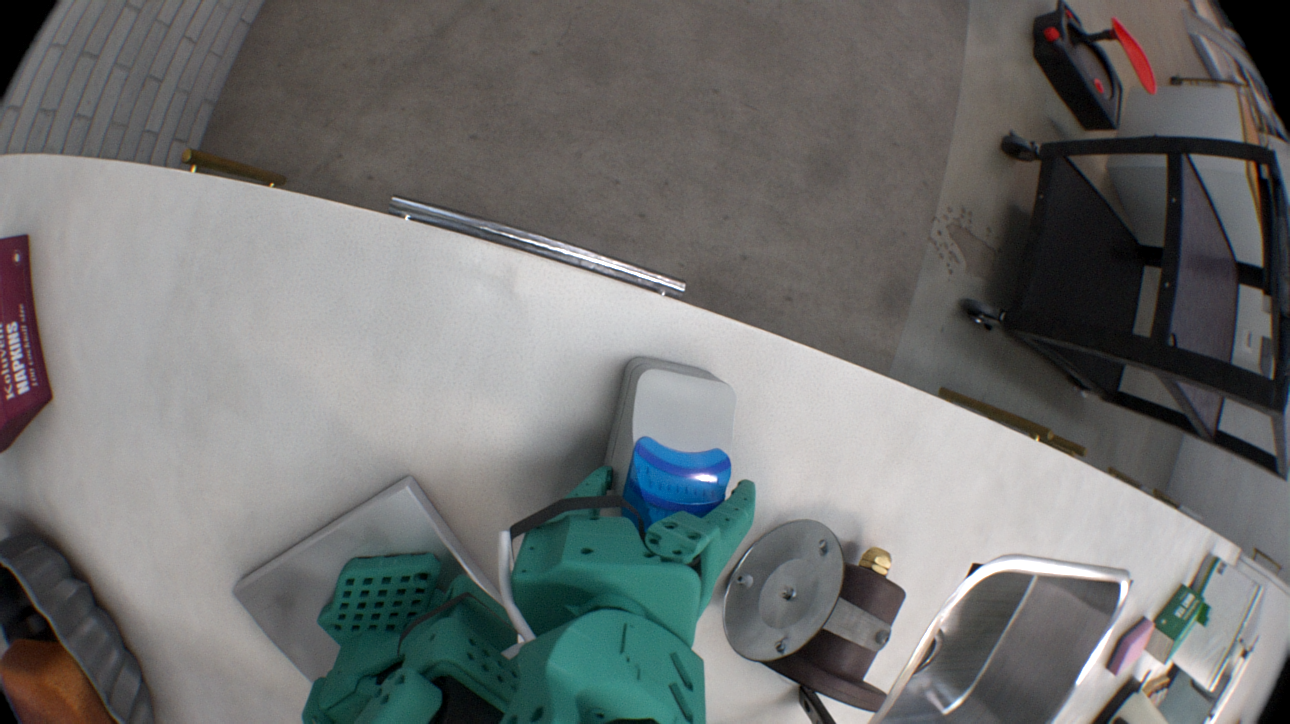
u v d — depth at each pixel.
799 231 1.240
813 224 1.242
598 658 0.151
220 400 0.265
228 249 0.248
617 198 1.156
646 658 0.164
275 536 0.288
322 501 0.290
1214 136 0.811
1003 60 1.226
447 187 1.086
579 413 0.305
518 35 1.031
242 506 0.280
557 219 1.144
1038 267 1.170
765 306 1.266
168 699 0.295
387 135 1.033
